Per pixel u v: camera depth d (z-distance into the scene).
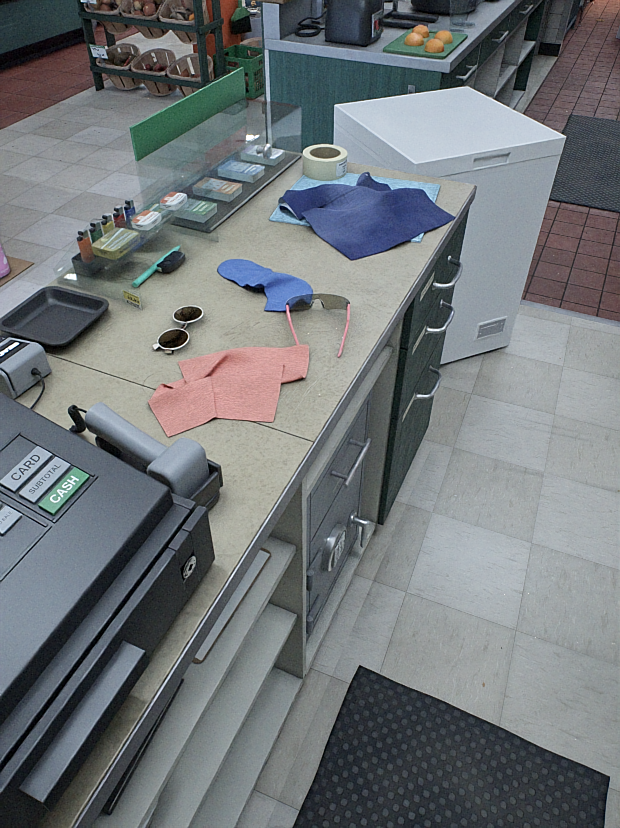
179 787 1.067
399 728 1.513
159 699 0.670
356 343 1.106
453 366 2.525
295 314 1.170
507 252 2.260
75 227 3.355
